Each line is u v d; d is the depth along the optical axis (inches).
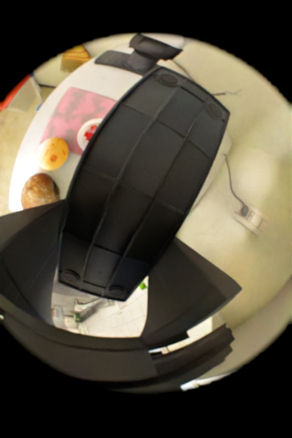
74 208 2.00
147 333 1.99
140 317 15.60
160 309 2.06
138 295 18.49
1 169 15.49
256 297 5.49
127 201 2.17
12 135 12.26
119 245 2.44
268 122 3.90
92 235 2.25
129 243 2.42
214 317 6.98
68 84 2.84
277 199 6.99
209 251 12.94
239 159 12.53
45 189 5.73
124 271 2.71
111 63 2.54
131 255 2.58
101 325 22.86
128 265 2.67
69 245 2.22
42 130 4.41
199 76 4.85
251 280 7.13
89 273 2.56
